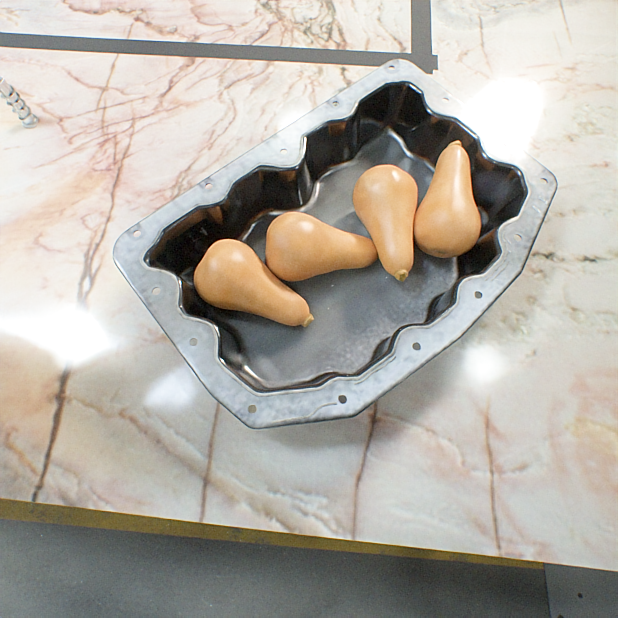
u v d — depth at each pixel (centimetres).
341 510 37.3
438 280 44.8
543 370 41.4
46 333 43.6
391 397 40.8
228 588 109.7
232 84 55.5
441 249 41.5
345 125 45.5
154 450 39.4
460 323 36.6
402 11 59.9
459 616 106.8
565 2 59.9
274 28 59.1
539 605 107.4
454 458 38.7
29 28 60.0
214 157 51.3
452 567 110.6
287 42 58.1
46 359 42.6
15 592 110.1
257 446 39.4
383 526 36.8
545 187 41.5
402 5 60.4
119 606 108.7
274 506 37.5
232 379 35.0
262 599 108.7
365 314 43.5
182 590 109.7
